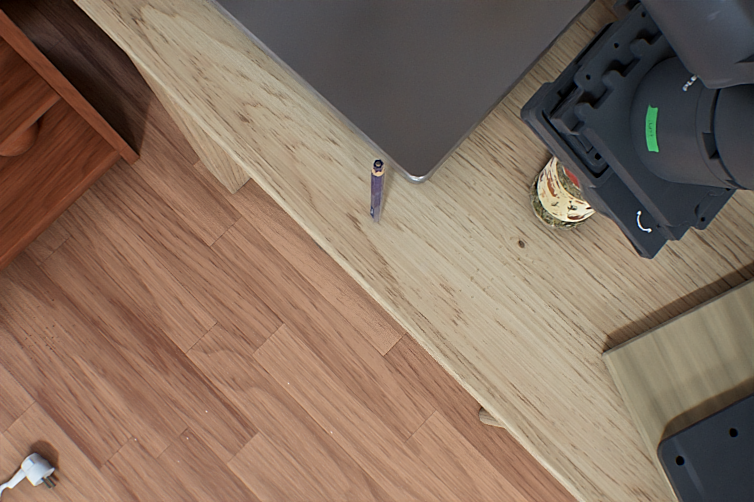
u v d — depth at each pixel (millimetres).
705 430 557
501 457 1286
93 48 1385
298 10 606
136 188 1347
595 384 583
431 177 606
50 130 1271
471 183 605
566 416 579
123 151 1292
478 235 599
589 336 588
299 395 1298
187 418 1290
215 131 609
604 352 581
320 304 1321
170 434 1285
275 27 603
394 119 593
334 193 603
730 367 574
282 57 600
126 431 1285
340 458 1283
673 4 289
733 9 280
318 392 1299
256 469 1279
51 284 1320
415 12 607
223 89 614
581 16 627
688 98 352
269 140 608
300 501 1272
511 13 608
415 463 1283
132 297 1319
